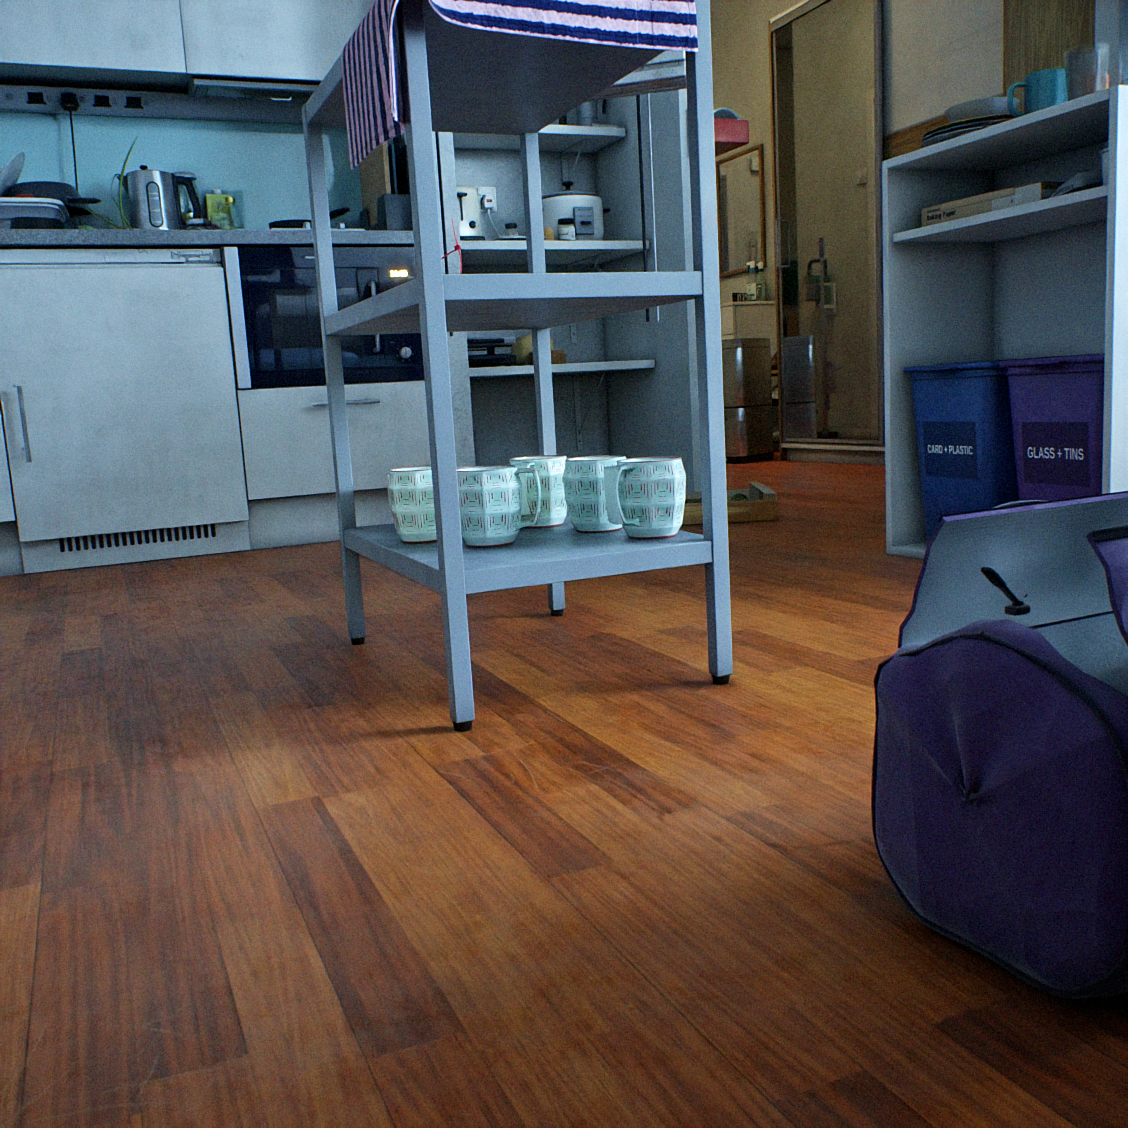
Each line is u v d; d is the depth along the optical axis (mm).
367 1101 650
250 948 843
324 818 1100
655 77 1720
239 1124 636
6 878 999
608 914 865
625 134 3842
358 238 3176
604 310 1597
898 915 836
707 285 1418
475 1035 711
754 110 6481
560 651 1750
